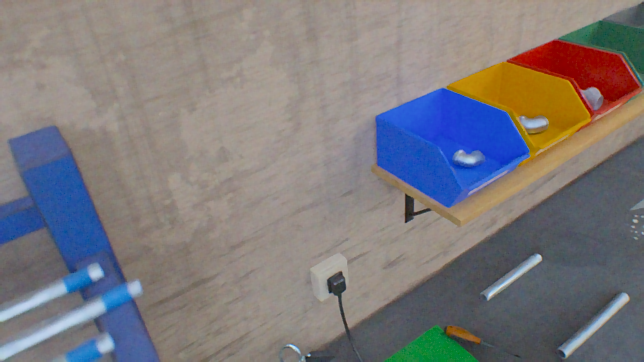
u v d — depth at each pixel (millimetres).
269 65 844
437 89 1131
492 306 1330
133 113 740
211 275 963
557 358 1184
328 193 1062
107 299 558
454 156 1053
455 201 940
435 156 926
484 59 1188
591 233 1532
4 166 667
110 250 666
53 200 594
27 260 738
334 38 901
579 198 1679
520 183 1001
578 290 1350
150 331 932
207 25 751
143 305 897
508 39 1211
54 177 583
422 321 1309
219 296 999
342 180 1071
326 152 1008
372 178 1127
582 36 1386
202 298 974
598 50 1227
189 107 789
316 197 1045
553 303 1321
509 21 1184
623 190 1694
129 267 847
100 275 604
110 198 775
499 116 1015
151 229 841
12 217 632
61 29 639
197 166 843
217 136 842
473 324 1287
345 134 1018
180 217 866
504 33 1192
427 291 1394
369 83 998
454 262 1521
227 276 989
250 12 783
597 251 1466
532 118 1139
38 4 613
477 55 1166
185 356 1013
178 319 960
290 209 1015
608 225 1555
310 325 1220
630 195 1669
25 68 633
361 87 990
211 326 1021
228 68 801
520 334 1249
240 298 1037
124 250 828
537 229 1568
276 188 969
